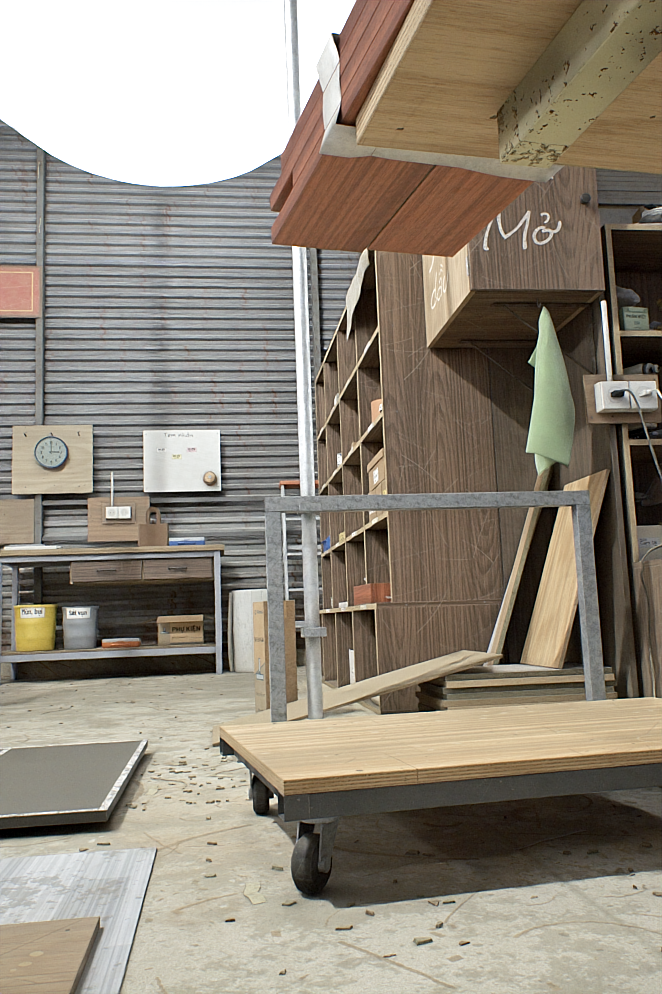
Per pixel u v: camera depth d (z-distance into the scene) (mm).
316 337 6852
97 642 6414
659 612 2502
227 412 6757
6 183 6821
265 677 2920
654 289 3168
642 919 970
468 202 844
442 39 570
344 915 1017
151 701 3962
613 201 3270
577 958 868
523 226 2706
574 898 1047
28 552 5747
